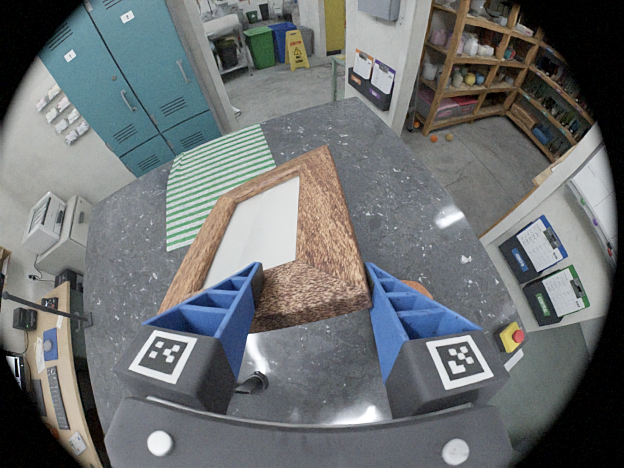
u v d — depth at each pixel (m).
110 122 0.789
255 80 2.868
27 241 0.876
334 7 2.335
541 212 0.637
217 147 0.929
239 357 0.084
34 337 0.717
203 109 1.004
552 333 1.033
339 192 0.163
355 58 1.419
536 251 0.699
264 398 0.503
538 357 0.991
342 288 0.100
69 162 1.105
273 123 0.966
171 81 0.799
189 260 0.200
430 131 2.073
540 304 0.677
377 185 0.759
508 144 1.945
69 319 0.792
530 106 1.867
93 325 0.619
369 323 0.568
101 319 0.629
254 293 0.109
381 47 1.123
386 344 0.078
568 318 0.537
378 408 0.462
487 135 2.021
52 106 0.731
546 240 0.634
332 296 0.099
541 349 1.010
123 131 0.868
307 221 0.154
